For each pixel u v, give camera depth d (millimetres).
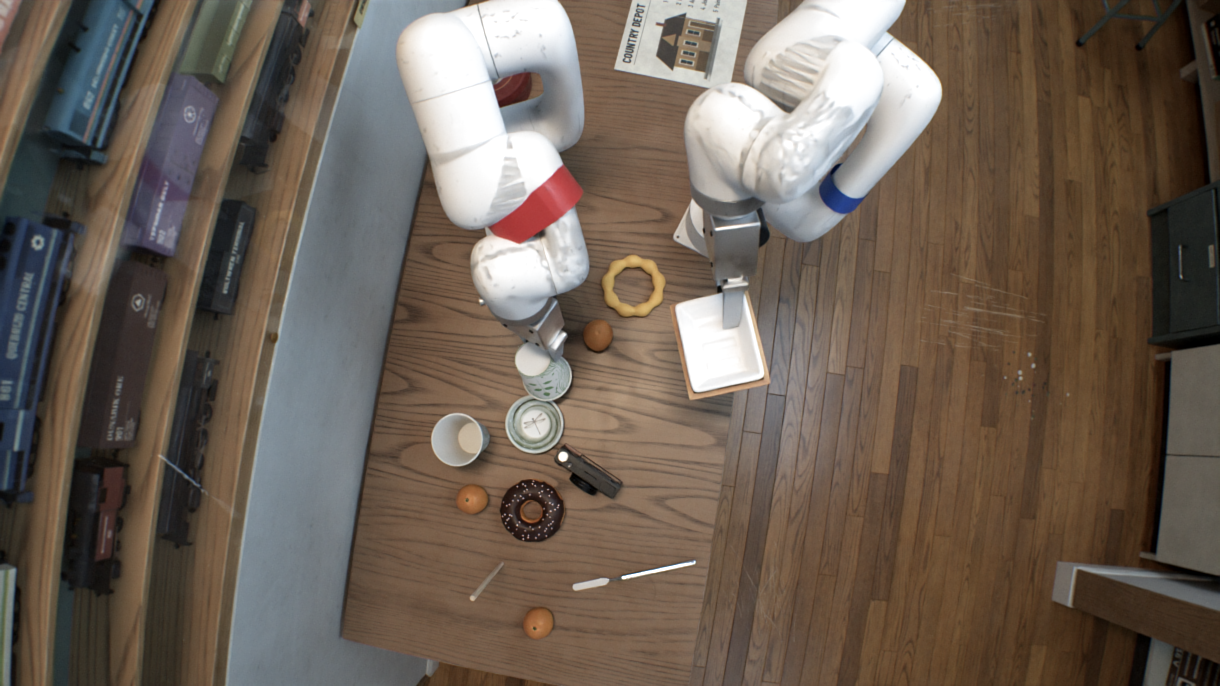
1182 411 1564
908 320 1759
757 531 1699
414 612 962
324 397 842
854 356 1751
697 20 1072
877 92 480
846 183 678
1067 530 1670
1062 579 1621
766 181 470
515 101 1028
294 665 827
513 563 968
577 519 974
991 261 1775
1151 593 1278
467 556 971
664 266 1020
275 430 722
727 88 486
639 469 981
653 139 1047
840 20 491
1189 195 1588
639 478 980
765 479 1716
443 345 1013
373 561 973
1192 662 1428
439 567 970
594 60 1068
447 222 1038
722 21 1071
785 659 1653
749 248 588
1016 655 1630
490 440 992
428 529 977
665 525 970
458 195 552
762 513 1705
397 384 1007
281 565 770
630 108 1055
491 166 542
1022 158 1813
